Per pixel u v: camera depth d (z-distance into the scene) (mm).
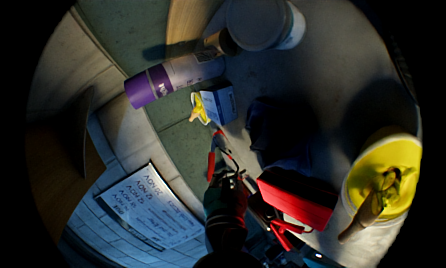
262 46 75
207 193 181
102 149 317
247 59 159
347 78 56
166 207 484
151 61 261
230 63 198
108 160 339
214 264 60
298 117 127
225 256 63
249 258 67
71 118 118
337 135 92
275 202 220
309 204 127
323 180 130
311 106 112
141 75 145
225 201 154
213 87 254
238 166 382
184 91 455
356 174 56
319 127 113
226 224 123
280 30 53
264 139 176
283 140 143
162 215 478
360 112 56
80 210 213
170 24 127
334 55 55
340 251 77
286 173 211
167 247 516
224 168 619
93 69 108
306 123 119
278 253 701
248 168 369
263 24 60
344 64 51
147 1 58
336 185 107
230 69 208
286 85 129
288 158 146
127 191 381
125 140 371
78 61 53
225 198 152
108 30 60
